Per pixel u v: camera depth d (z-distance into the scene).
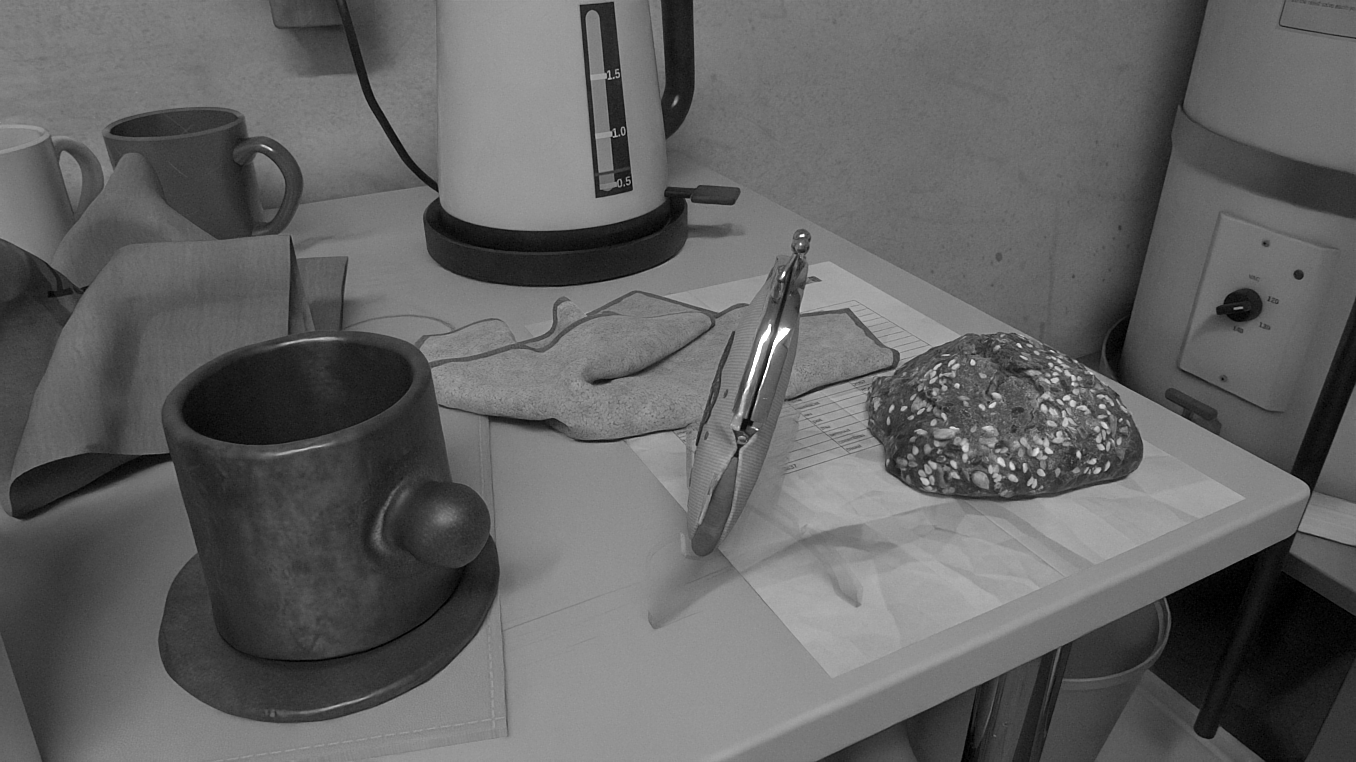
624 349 0.452
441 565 0.283
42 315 0.389
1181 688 1.255
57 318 0.395
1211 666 1.289
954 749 1.026
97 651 0.309
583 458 0.418
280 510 0.268
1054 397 0.389
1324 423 0.809
